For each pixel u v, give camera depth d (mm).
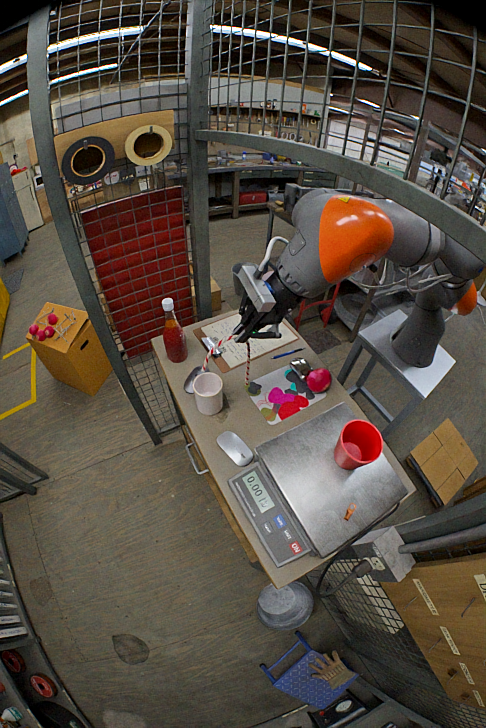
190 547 1384
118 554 1315
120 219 662
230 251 3061
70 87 2071
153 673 902
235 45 1726
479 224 156
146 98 372
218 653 1025
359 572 422
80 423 1765
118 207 628
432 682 351
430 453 1578
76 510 1429
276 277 453
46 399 1853
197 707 778
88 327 1604
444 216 179
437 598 307
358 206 314
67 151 349
